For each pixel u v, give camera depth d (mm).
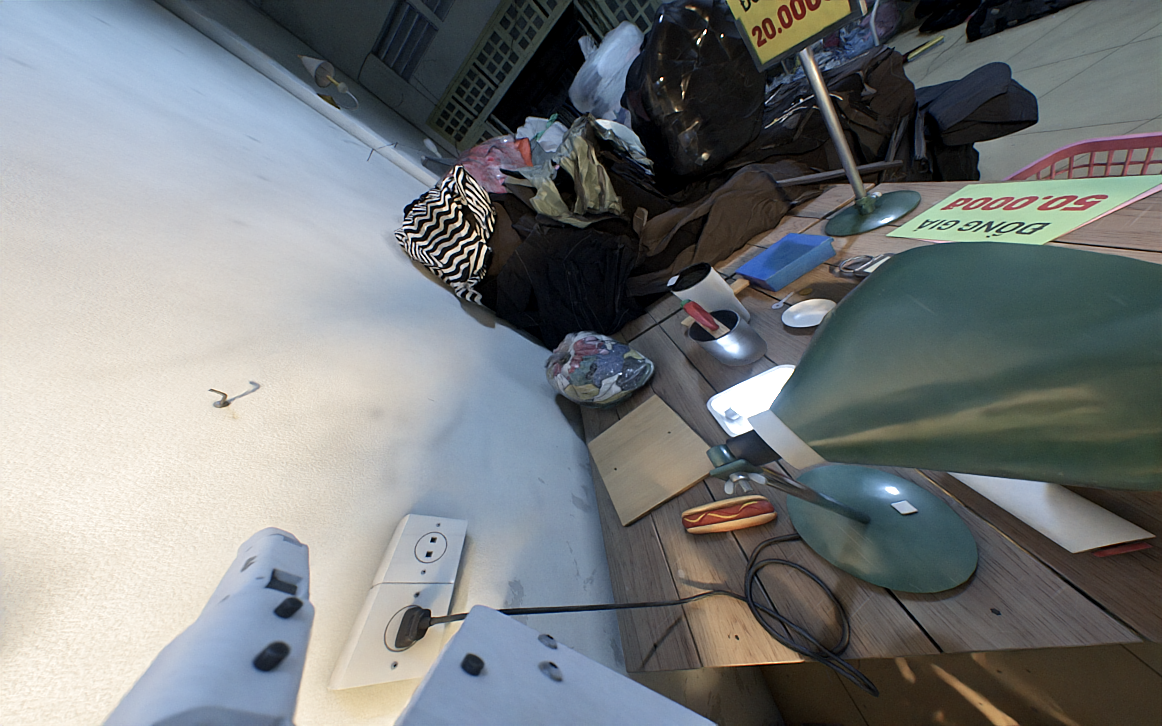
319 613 296
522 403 786
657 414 675
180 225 535
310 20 3401
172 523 281
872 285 134
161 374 359
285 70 1617
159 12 1275
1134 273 75
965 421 100
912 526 311
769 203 793
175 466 310
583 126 671
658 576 469
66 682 203
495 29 3578
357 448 437
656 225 874
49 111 542
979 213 484
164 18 1259
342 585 321
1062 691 408
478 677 52
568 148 714
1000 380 91
